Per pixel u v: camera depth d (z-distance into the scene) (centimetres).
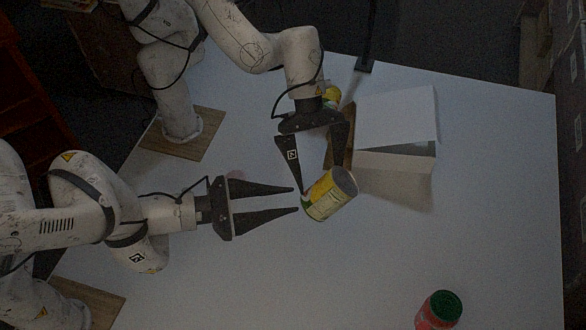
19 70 189.4
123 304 105.9
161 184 126.2
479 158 129.1
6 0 302.1
